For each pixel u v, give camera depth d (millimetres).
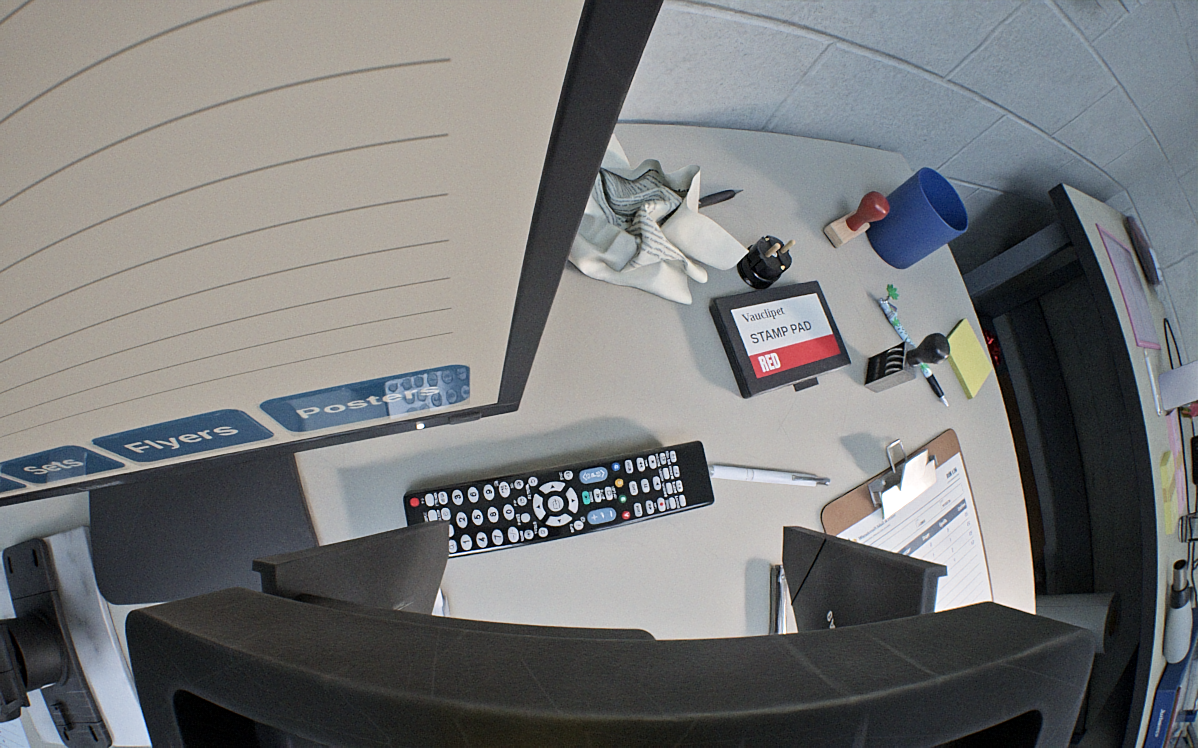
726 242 397
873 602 76
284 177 75
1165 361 595
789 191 490
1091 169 649
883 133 548
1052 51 330
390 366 169
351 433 225
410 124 74
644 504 347
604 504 342
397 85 65
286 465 308
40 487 163
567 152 90
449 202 98
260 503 297
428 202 96
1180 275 630
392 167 83
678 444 364
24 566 212
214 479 291
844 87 451
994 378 513
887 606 70
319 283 110
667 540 369
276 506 299
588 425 377
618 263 384
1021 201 814
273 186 75
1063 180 708
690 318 419
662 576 362
